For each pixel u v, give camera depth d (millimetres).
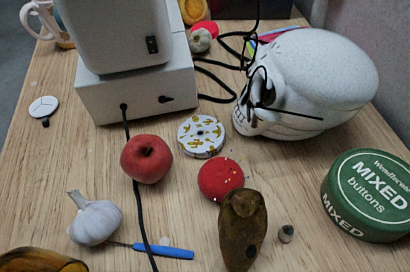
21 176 396
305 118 317
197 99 430
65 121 455
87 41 320
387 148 378
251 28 577
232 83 480
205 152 378
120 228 338
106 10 296
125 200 361
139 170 325
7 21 2228
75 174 391
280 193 350
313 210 334
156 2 302
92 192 371
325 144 390
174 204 352
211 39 522
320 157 378
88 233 292
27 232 344
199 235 326
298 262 301
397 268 290
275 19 589
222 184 325
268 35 527
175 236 328
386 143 383
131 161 327
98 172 390
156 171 330
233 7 578
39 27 2133
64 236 338
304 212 333
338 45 297
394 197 293
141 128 433
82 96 381
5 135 1476
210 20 607
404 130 392
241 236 274
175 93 409
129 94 394
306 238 315
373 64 312
